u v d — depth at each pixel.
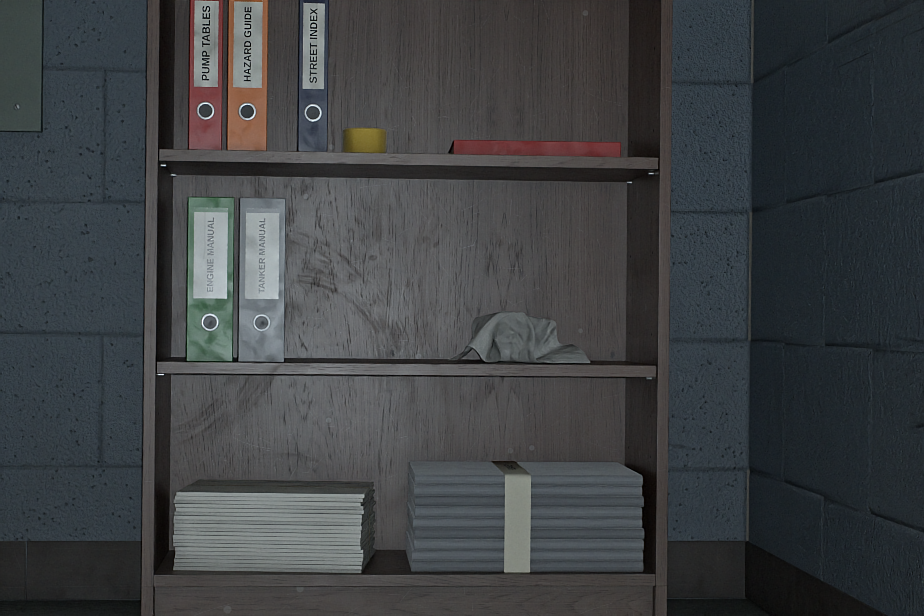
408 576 2.659
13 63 2.894
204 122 2.651
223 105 2.918
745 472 3.013
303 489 2.735
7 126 2.893
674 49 3.002
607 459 2.968
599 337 2.967
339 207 2.933
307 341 2.928
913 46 2.193
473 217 2.951
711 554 3.001
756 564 2.928
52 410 2.917
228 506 2.679
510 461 2.925
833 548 2.510
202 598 2.654
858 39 2.419
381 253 2.938
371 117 2.937
